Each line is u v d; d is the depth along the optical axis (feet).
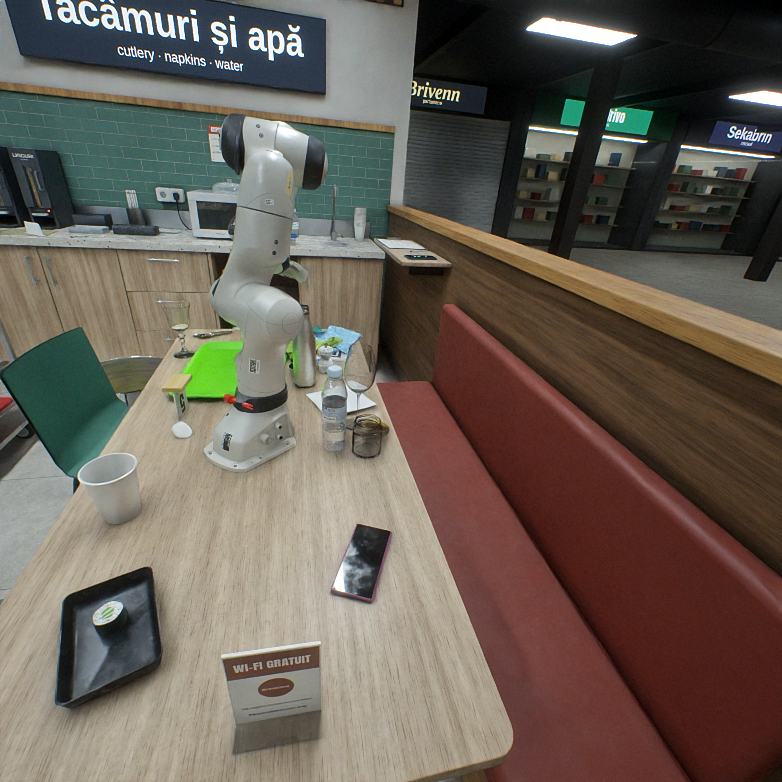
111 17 7.396
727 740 2.131
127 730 1.565
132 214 8.642
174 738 1.555
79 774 1.445
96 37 7.479
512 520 3.993
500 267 4.803
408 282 8.711
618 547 2.821
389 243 7.571
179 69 7.938
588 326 3.393
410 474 3.043
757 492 2.179
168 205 9.111
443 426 5.424
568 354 3.656
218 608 2.020
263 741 1.567
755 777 2.066
